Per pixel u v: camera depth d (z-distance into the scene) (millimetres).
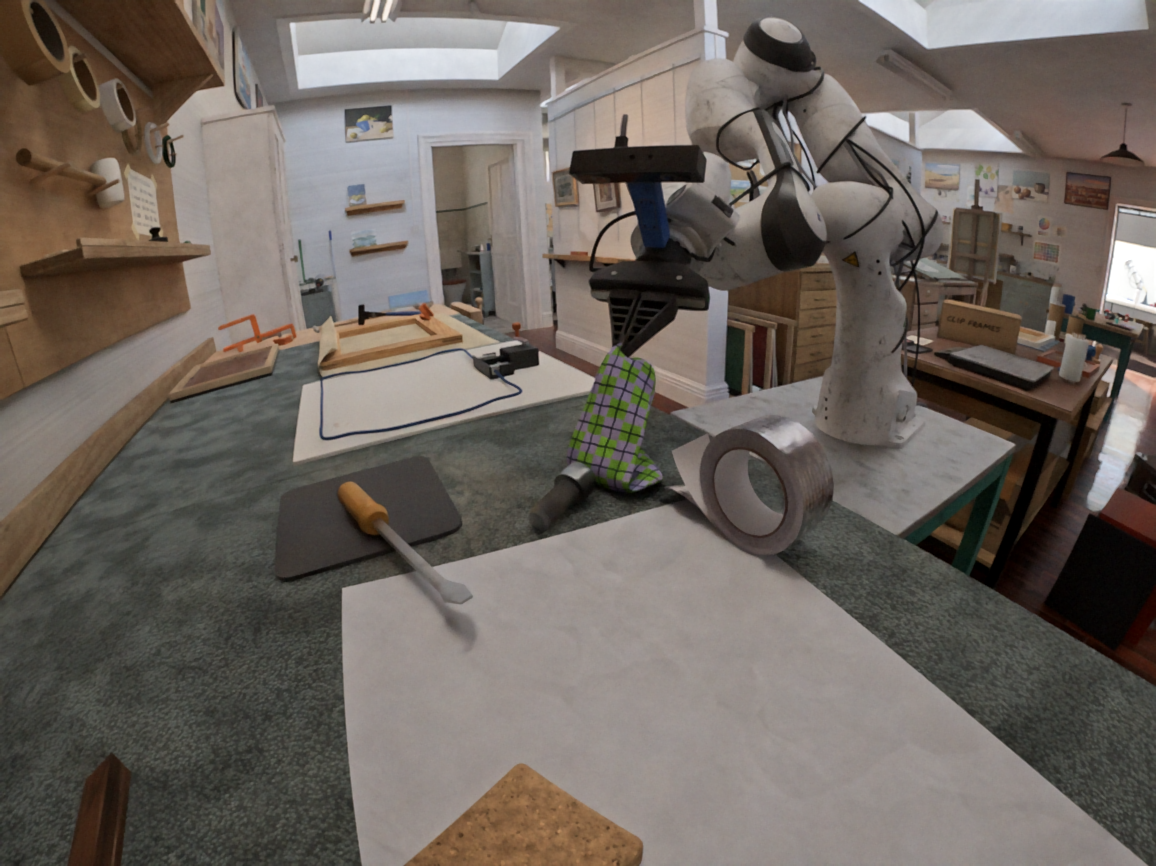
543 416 604
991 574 1152
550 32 2835
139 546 347
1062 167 4184
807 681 238
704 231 474
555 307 6249
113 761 148
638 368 448
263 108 1336
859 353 668
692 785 190
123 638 243
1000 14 1848
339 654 262
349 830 162
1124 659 956
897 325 637
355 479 458
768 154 525
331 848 153
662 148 380
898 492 572
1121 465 2056
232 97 1739
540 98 4381
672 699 236
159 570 318
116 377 645
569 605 306
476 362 780
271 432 599
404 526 383
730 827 168
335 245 3998
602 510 409
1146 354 5275
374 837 161
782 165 506
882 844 147
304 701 226
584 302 3883
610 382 440
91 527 370
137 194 720
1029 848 124
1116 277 5333
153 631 255
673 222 470
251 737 198
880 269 594
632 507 411
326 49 2967
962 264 4632
